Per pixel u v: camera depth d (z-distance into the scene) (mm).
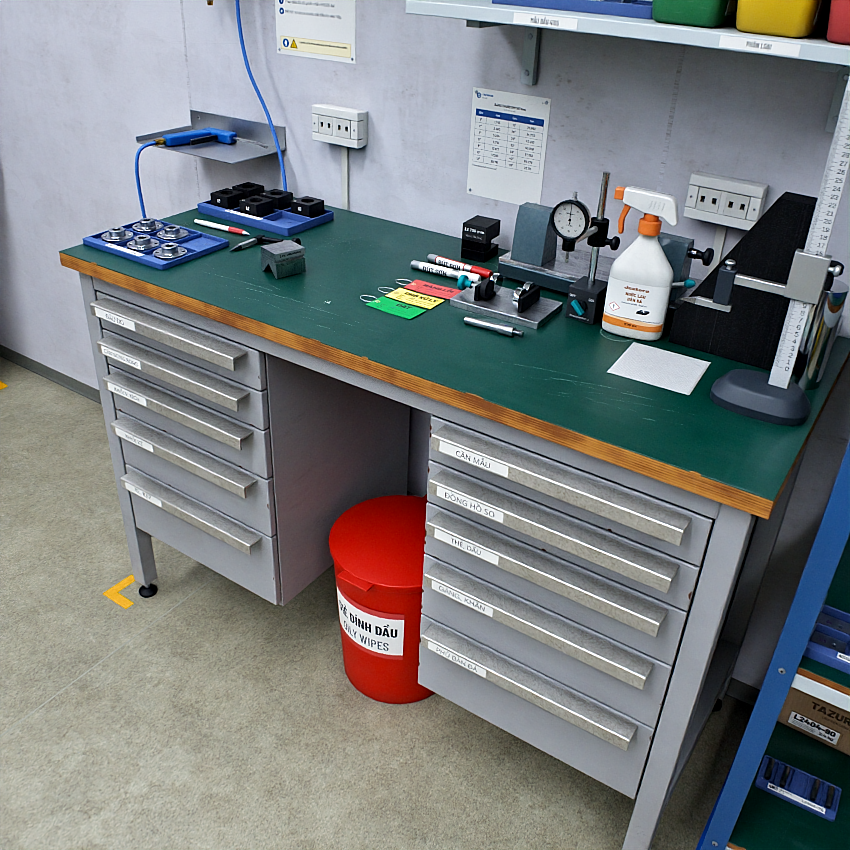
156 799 1523
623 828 1509
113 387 1611
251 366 1406
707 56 1300
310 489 1639
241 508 1595
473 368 1202
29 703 1695
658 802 1287
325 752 1629
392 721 1700
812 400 1159
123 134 2144
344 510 1773
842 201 1277
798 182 1302
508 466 1136
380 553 1602
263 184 1942
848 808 1397
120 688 1741
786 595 1616
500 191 1604
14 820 1470
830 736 1497
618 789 1329
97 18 2024
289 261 1464
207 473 1550
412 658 1660
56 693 1721
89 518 2223
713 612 1084
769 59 1252
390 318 1339
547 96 1475
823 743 1514
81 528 2186
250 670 1800
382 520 1688
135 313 1508
